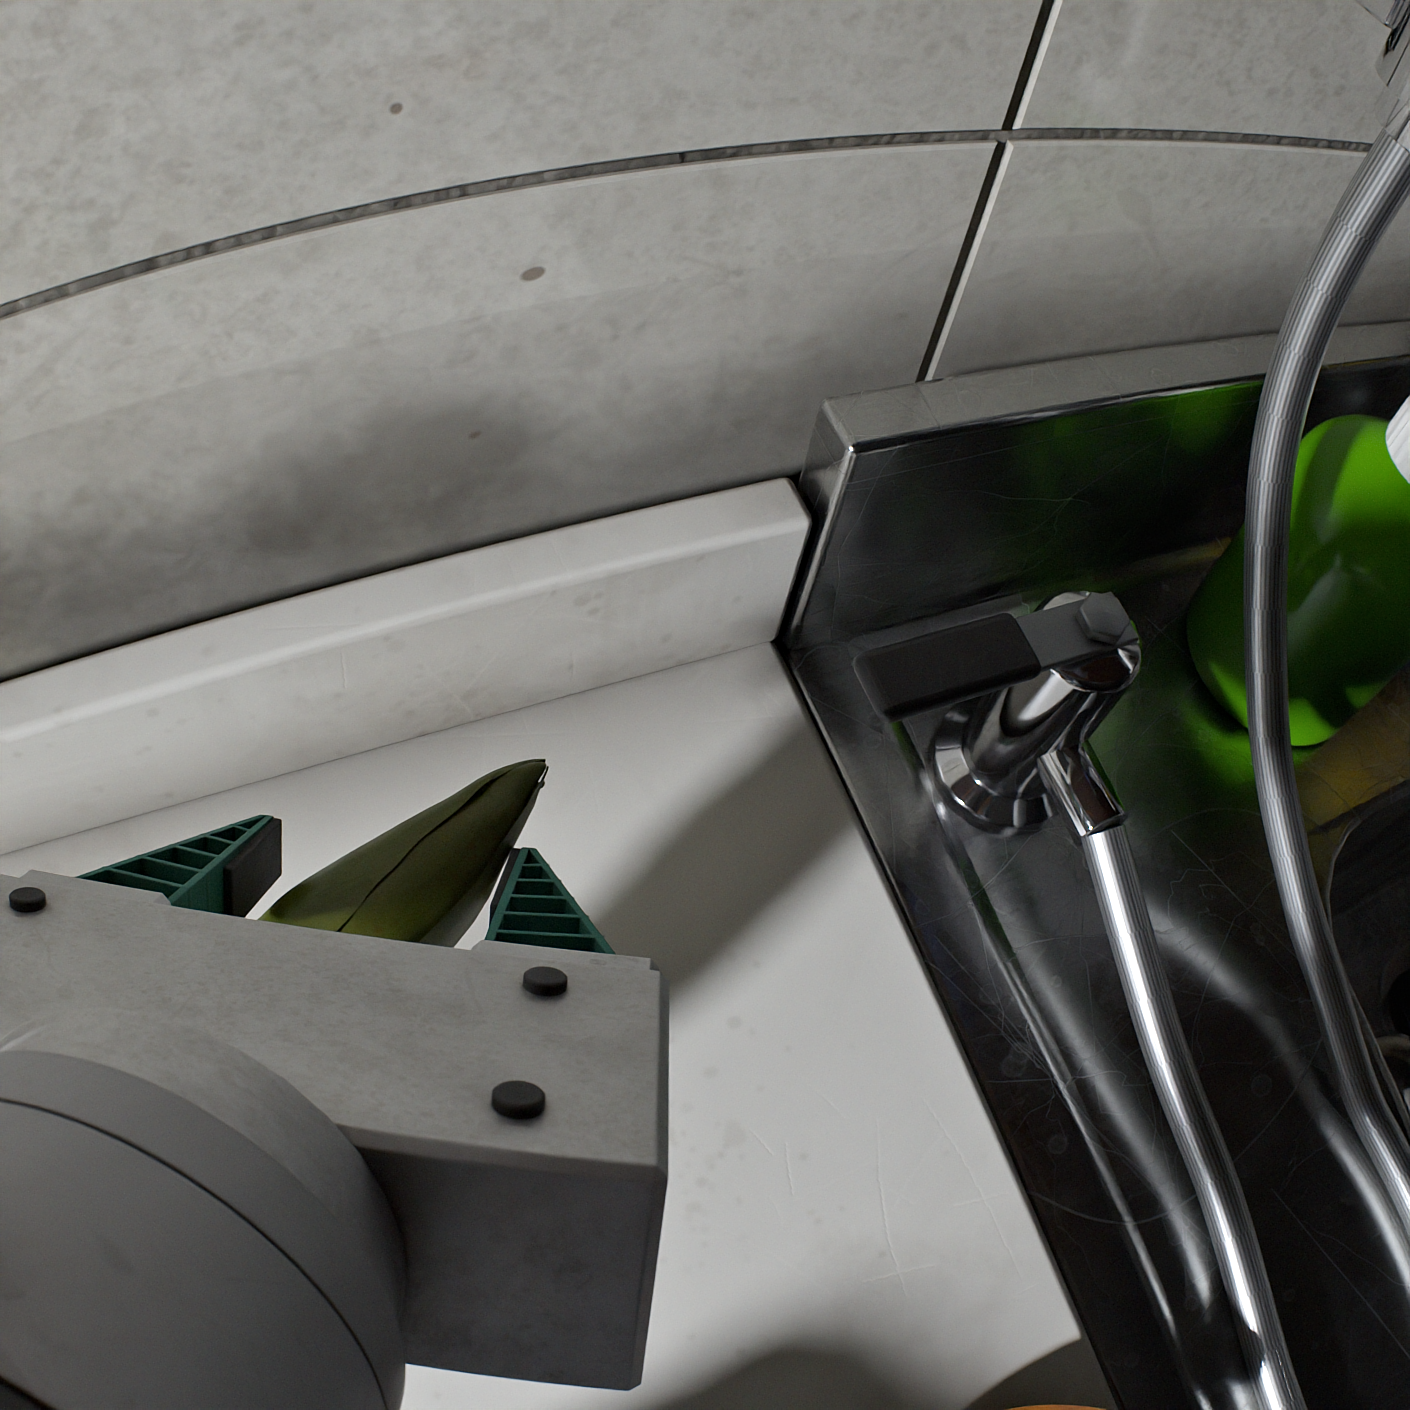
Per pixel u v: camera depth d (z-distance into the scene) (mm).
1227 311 362
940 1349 268
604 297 270
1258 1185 305
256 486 279
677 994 311
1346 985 316
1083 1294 283
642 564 305
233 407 254
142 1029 109
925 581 364
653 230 257
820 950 321
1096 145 275
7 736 261
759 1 209
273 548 300
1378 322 399
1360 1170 308
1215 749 379
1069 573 398
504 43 199
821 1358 265
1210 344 334
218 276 221
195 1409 68
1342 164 308
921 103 247
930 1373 265
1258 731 311
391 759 335
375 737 328
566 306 268
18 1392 58
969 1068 308
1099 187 290
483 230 239
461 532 327
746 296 287
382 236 230
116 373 230
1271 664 302
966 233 292
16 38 153
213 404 251
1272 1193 304
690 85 224
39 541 261
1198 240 323
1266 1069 324
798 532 318
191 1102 98
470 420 288
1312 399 352
